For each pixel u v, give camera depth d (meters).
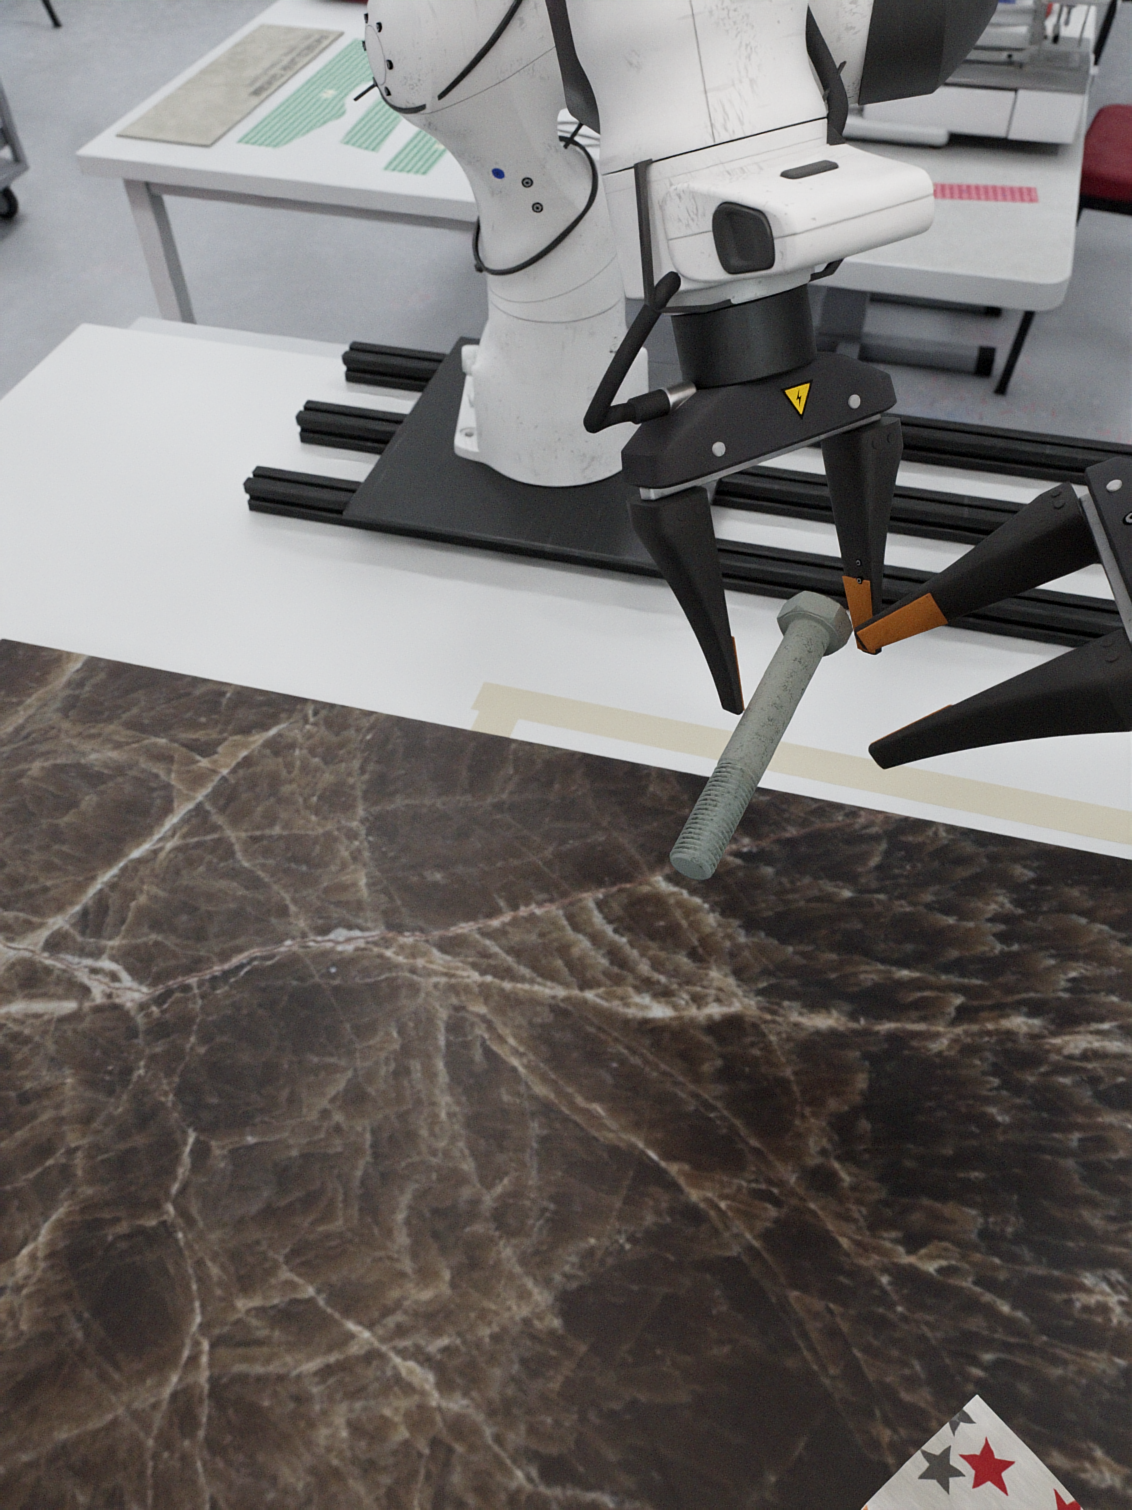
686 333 0.505
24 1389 0.631
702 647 0.557
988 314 3.063
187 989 0.785
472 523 1.040
